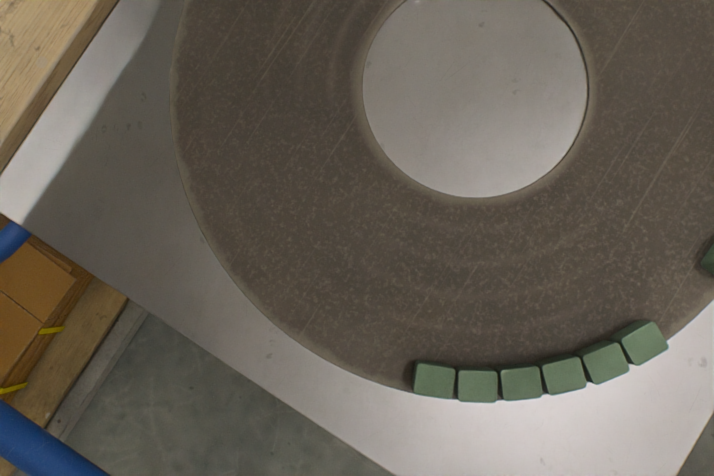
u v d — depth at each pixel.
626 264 0.484
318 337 0.488
